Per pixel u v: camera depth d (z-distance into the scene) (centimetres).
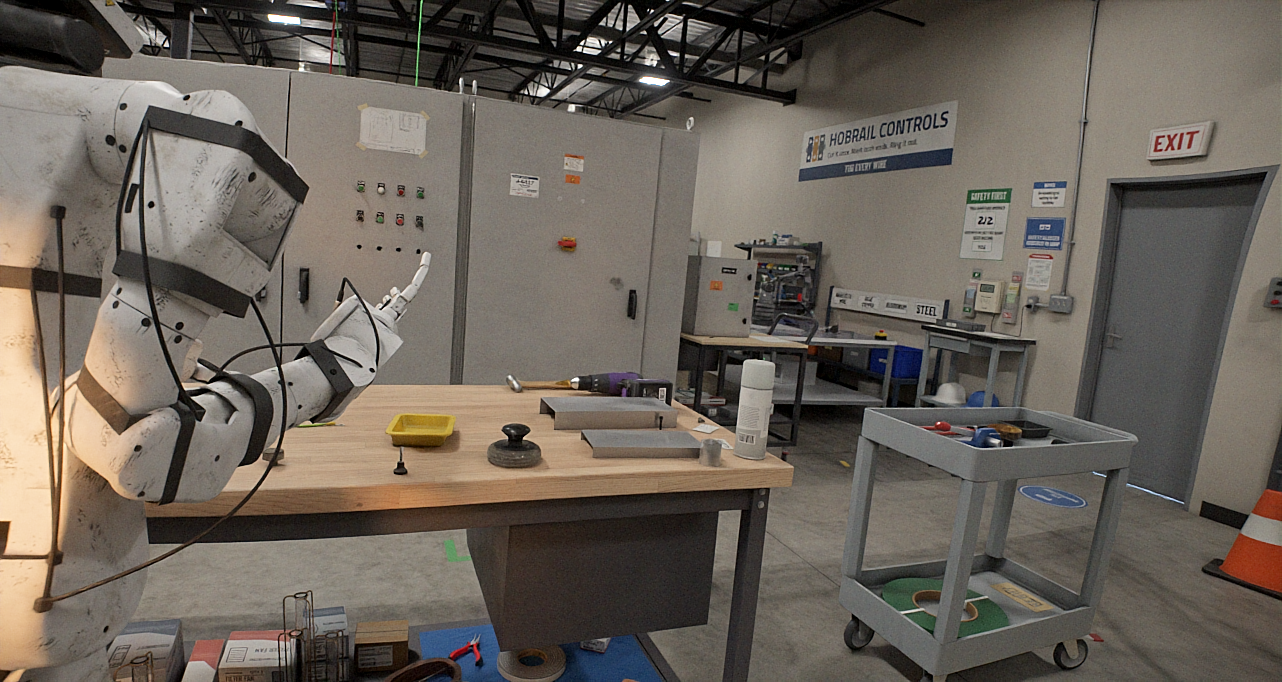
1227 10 396.7
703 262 415.7
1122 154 443.5
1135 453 446.6
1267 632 264.0
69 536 58.6
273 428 74.4
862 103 702.6
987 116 554.9
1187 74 407.5
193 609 213.3
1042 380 504.3
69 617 59.5
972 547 184.1
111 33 65.2
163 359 57.5
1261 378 370.3
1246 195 391.7
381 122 297.2
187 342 59.5
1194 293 413.0
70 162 58.2
